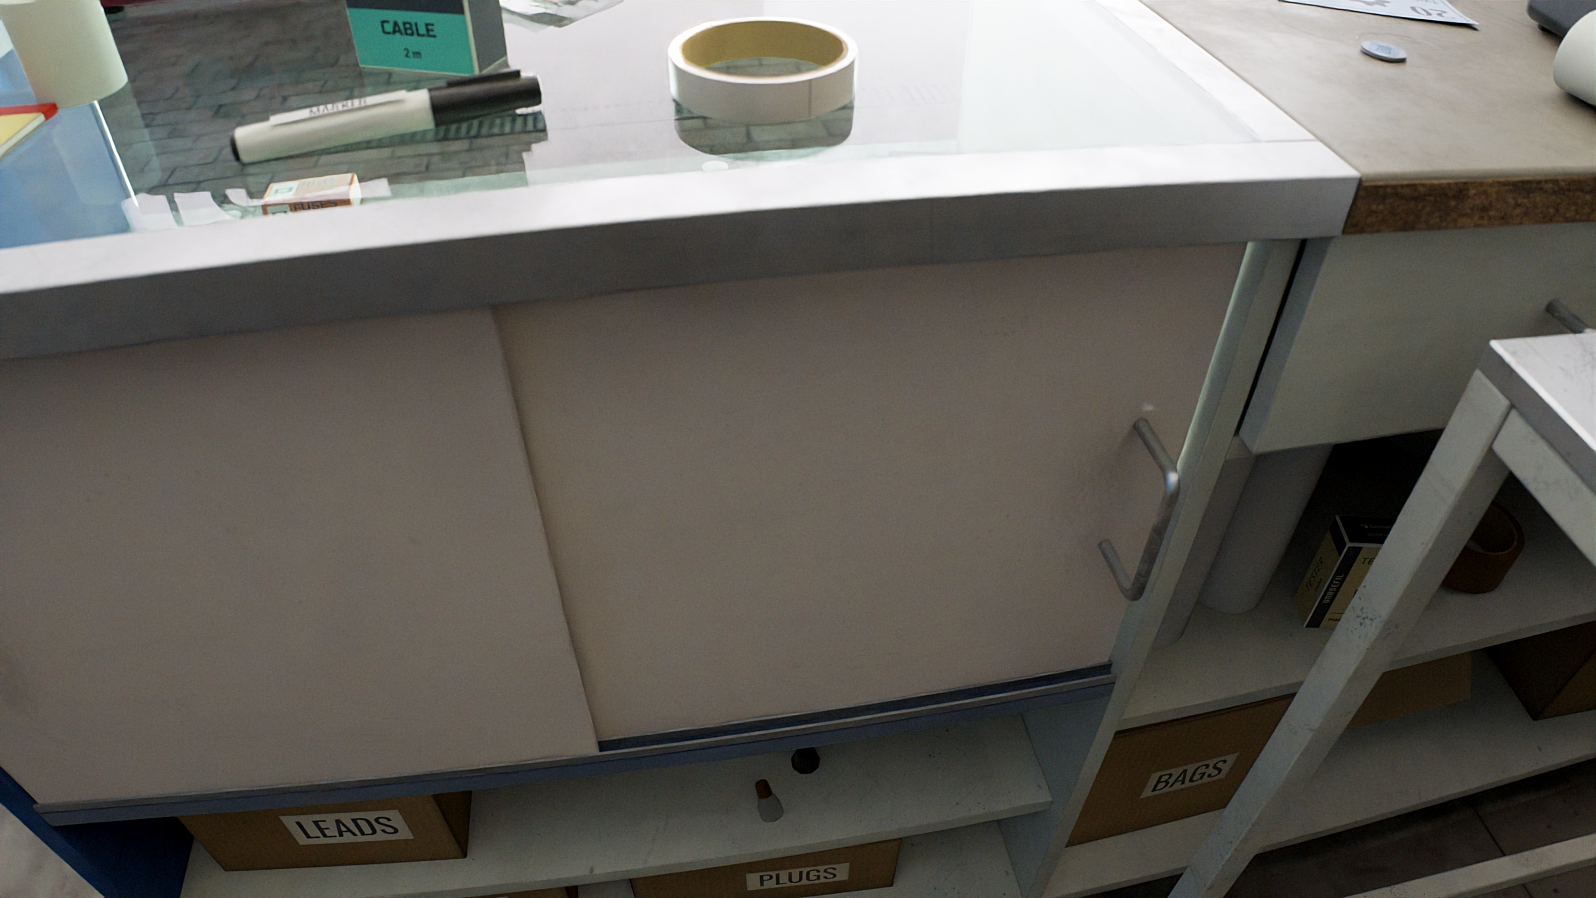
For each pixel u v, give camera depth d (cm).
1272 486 76.9
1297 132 44.3
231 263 34.6
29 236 66.4
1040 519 59.6
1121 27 55.4
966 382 51.5
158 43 322.4
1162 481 59.5
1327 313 48.4
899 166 40.2
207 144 255.5
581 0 341.2
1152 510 61.1
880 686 68.0
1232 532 81.6
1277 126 44.7
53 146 70.1
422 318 42.1
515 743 63.3
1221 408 54.1
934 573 61.1
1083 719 77.6
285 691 56.3
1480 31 58.5
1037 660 69.6
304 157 247.5
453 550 51.2
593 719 64.8
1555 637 107.0
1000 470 56.2
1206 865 70.2
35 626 49.5
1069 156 41.3
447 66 47.7
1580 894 104.1
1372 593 50.2
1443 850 109.3
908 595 62.0
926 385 51.2
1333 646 53.9
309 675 55.7
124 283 34.1
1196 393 55.2
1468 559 86.0
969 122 90.3
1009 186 39.0
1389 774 106.1
